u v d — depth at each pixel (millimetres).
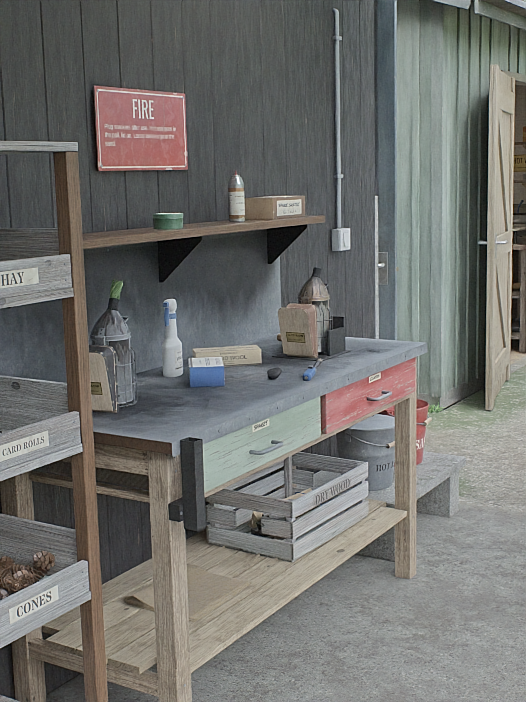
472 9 6186
